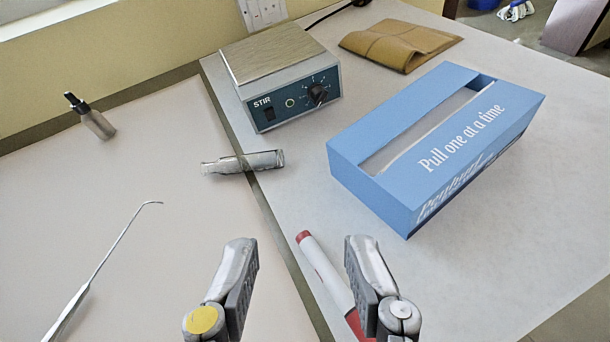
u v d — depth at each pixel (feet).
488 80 1.061
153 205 1.216
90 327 0.917
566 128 1.067
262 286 0.898
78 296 0.952
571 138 1.034
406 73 1.460
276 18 2.030
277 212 1.068
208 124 1.529
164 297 0.935
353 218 0.991
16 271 1.125
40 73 1.747
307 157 1.225
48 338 0.887
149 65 1.992
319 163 1.189
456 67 1.123
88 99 1.959
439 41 1.579
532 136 1.072
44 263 1.124
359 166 0.969
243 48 1.499
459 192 0.972
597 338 2.464
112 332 0.892
